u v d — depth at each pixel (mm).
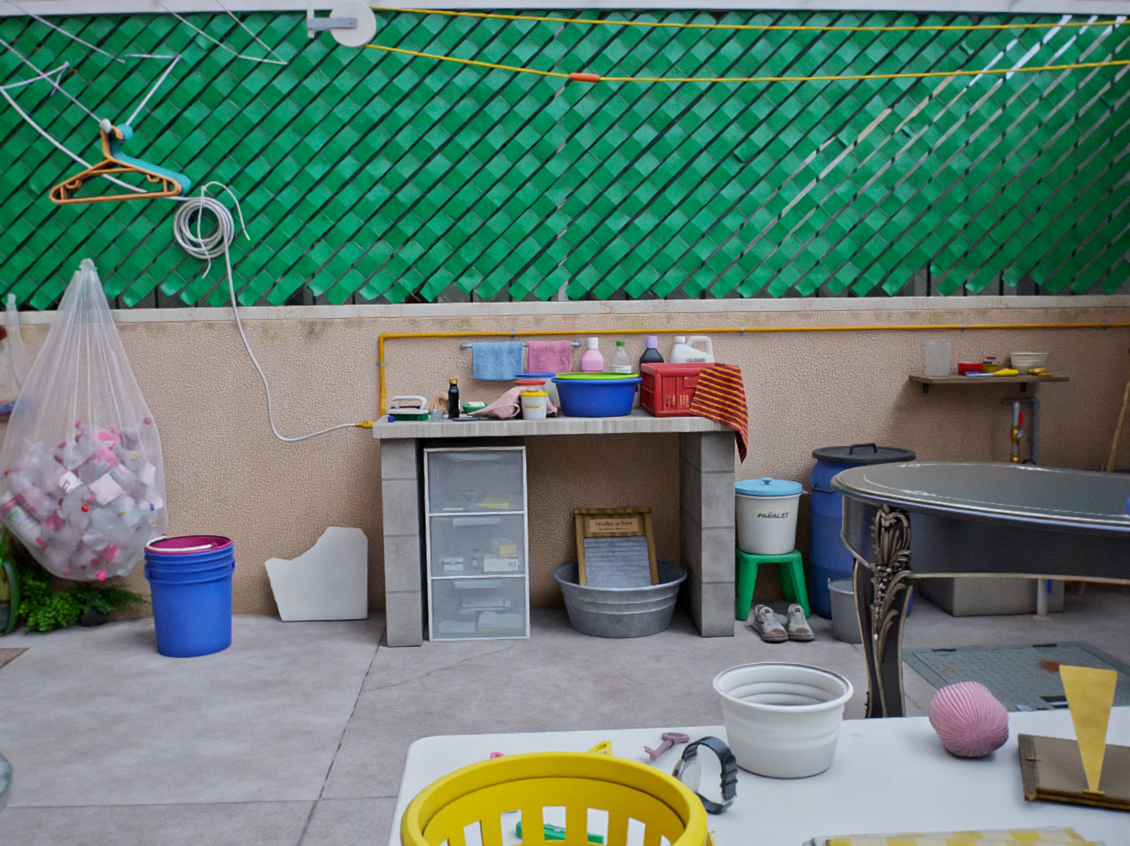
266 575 4251
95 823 2480
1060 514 1934
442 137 4146
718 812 906
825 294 4285
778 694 1070
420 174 4154
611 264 4221
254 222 4137
